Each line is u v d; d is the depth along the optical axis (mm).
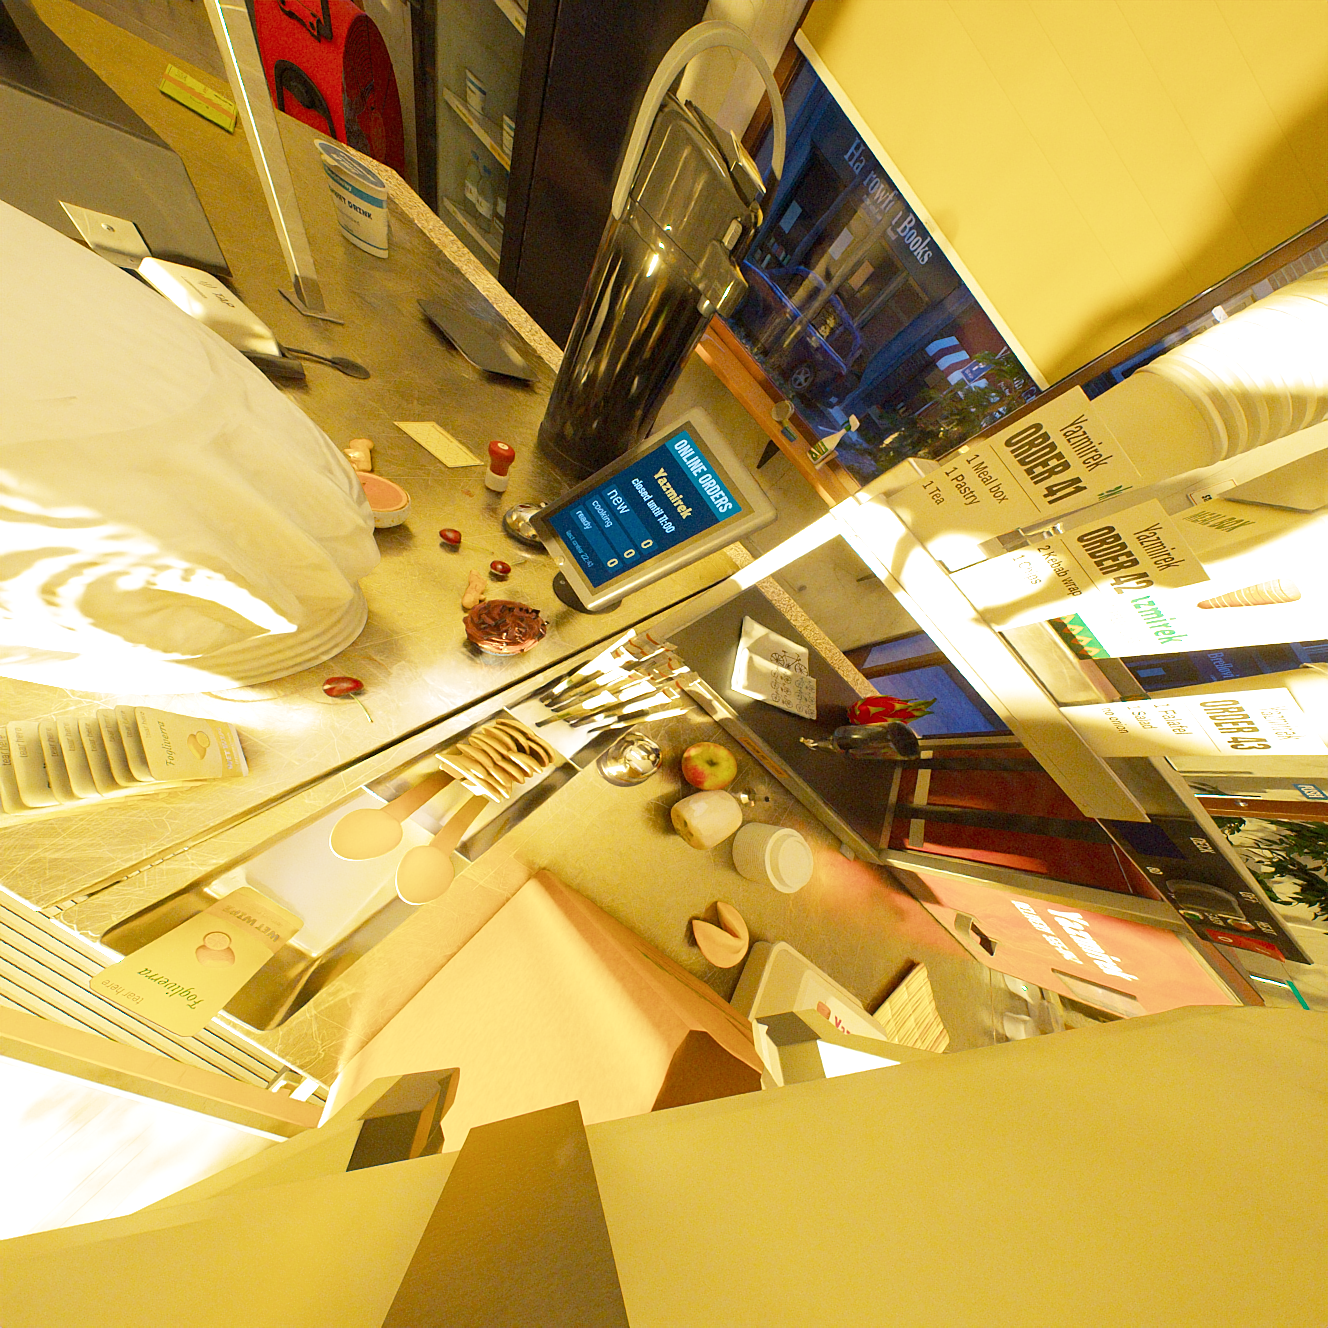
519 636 331
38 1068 201
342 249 491
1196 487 1250
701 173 275
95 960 586
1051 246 1170
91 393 97
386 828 171
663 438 294
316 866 230
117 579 114
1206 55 892
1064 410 147
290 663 249
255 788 231
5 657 126
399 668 308
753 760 508
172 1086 227
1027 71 1014
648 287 339
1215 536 185
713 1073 272
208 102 467
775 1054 60
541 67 1070
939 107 1117
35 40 271
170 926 171
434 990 223
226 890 207
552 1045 141
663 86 246
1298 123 888
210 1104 228
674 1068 290
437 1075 59
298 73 1232
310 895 224
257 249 413
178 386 113
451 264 627
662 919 340
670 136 265
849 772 560
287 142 524
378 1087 57
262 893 213
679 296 346
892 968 483
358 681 274
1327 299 126
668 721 451
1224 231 1015
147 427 106
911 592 223
